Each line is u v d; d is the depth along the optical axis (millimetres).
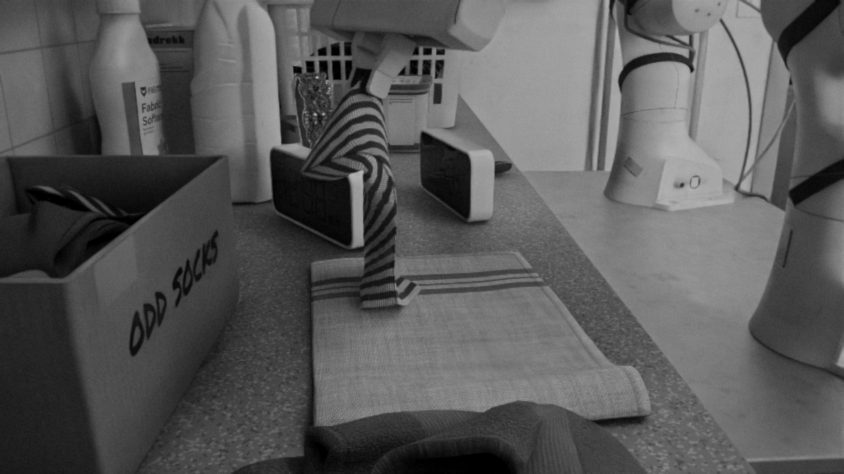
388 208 549
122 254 361
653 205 1153
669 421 427
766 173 2075
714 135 2046
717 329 721
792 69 646
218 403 447
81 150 907
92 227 436
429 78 1236
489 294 601
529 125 2014
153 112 849
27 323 311
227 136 860
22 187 567
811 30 616
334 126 528
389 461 299
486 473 294
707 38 1887
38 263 390
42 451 334
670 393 458
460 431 301
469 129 1416
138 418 381
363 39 542
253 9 822
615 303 597
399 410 410
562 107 2001
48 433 330
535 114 2005
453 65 1369
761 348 681
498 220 825
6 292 306
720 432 415
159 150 867
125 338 365
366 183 527
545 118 2010
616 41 1947
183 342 455
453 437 296
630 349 517
